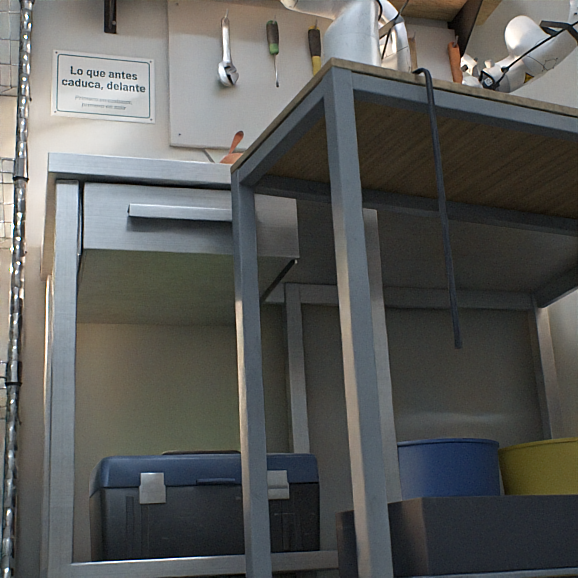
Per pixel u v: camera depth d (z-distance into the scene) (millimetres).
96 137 2334
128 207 1640
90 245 1618
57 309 1571
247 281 1518
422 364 2392
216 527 1618
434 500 1220
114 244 1630
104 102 2365
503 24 2808
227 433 2198
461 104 1360
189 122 2398
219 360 2247
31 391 2104
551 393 2397
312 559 1562
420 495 1771
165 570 1492
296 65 2540
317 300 2306
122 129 2360
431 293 2400
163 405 2177
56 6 2414
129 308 1995
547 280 2398
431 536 1203
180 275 1801
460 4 2671
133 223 1652
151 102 2402
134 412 2153
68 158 1631
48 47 2372
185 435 2170
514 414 2421
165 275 1796
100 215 1639
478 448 1815
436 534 1207
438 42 2697
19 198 1764
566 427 2452
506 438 2394
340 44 1504
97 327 2189
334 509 2213
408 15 2709
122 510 1576
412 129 1470
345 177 1227
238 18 2534
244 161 1548
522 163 1618
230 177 1707
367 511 1097
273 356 2288
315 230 1959
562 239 2100
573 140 1474
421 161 1587
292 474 1685
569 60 2836
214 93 2444
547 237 2082
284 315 2276
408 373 2374
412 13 2701
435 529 1208
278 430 2234
